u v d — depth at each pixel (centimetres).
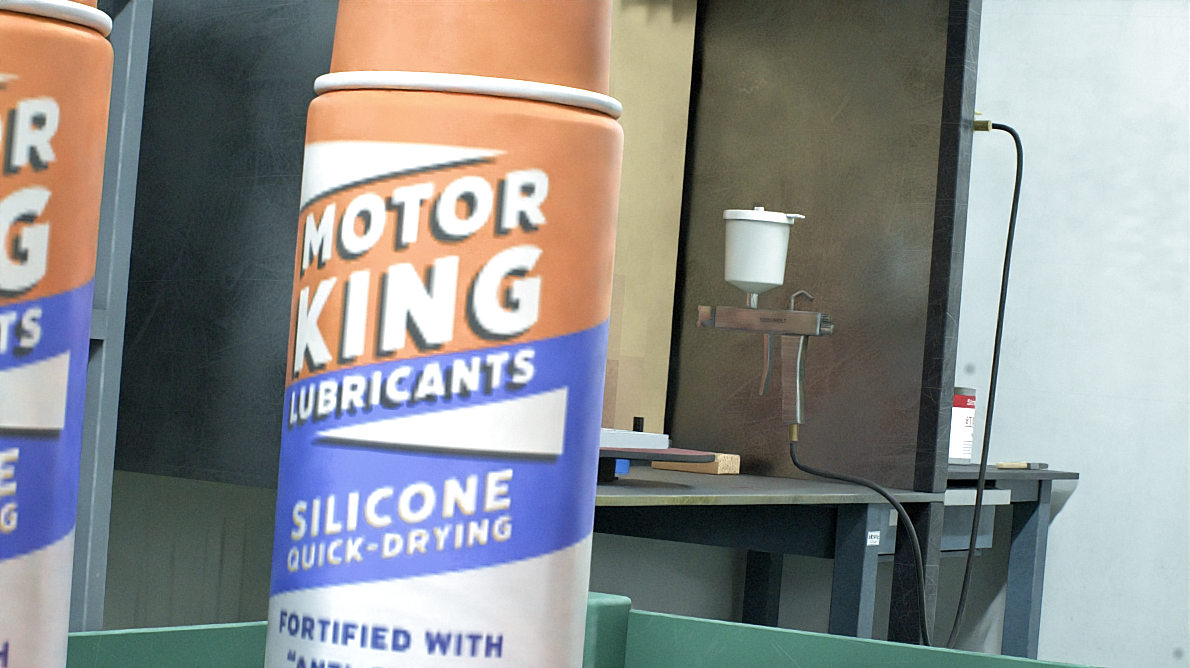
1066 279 472.9
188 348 283.2
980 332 480.4
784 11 395.2
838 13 390.9
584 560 69.9
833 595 400.8
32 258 56.8
